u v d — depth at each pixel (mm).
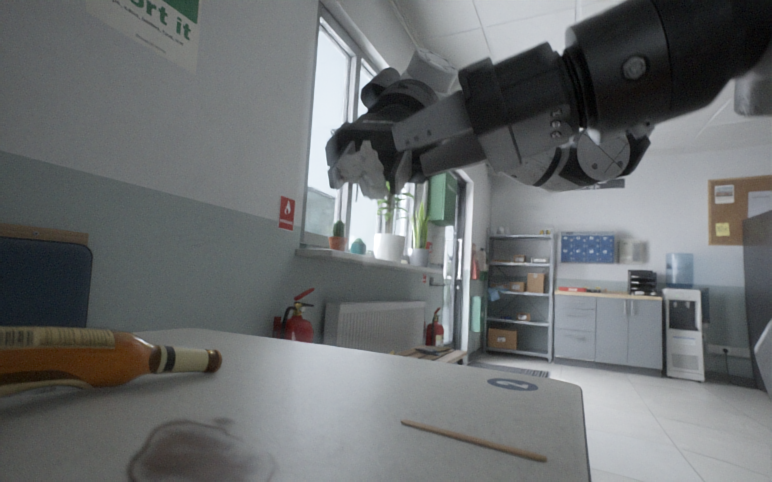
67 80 968
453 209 3515
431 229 3444
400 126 317
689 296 4539
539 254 5620
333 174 369
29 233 894
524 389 453
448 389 432
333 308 1897
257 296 1542
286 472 226
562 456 272
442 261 3411
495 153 317
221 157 1377
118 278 1071
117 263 1068
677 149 4911
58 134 949
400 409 352
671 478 2009
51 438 262
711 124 4228
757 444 2737
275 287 1634
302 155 1784
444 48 3131
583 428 333
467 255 4790
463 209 4820
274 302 1630
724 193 4822
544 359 5288
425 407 363
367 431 296
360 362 546
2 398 314
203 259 1317
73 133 974
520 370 4432
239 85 1447
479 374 519
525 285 5461
